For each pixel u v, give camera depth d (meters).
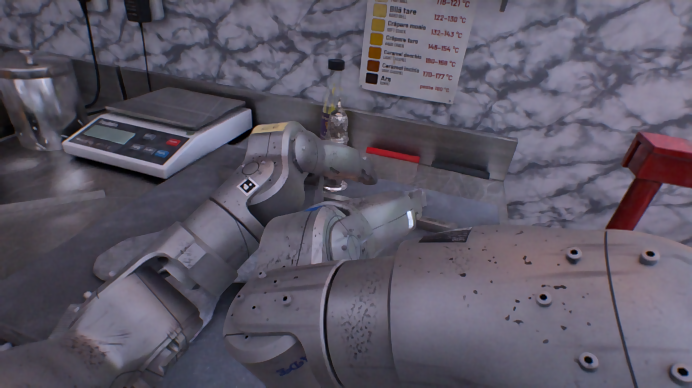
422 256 0.140
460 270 0.128
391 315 0.130
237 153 0.702
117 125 0.727
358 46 0.773
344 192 0.610
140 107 0.760
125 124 0.729
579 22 0.637
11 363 0.170
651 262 0.105
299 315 0.152
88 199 0.589
